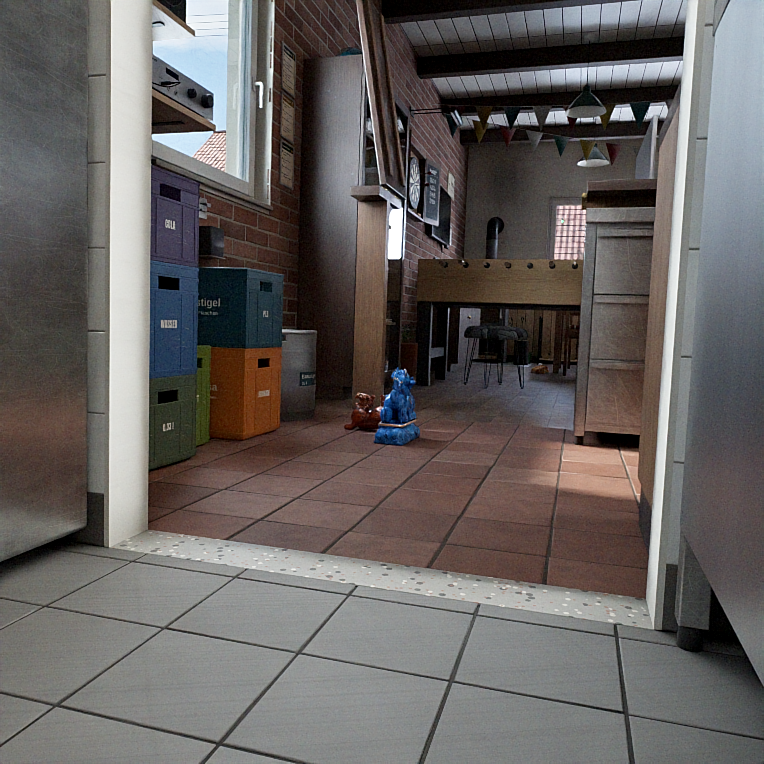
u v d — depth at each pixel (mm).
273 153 3475
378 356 3410
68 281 1166
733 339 696
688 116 952
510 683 833
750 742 729
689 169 946
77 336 1194
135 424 1325
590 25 5420
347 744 701
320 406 3522
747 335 639
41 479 1132
